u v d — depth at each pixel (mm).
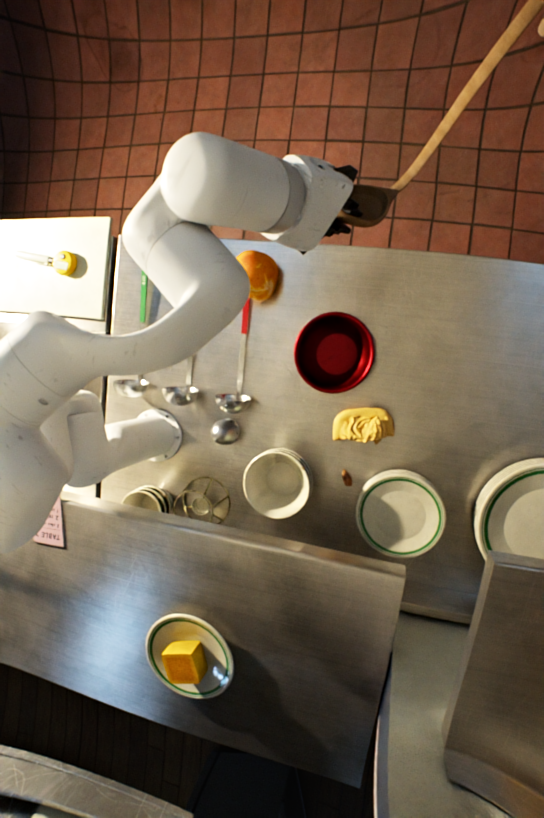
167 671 758
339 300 912
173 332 381
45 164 2060
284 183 410
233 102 1803
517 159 1565
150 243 393
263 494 929
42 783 389
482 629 493
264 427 983
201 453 1028
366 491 887
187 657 743
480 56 1562
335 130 1717
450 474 896
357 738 737
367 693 723
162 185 375
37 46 1997
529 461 828
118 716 2325
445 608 838
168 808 372
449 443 890
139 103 1907
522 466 812
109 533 812
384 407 913
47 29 1978
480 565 900
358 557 736
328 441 950
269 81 1756
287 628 745
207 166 342
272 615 749
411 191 1677
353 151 1711
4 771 399
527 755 496
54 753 2472
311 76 1713
